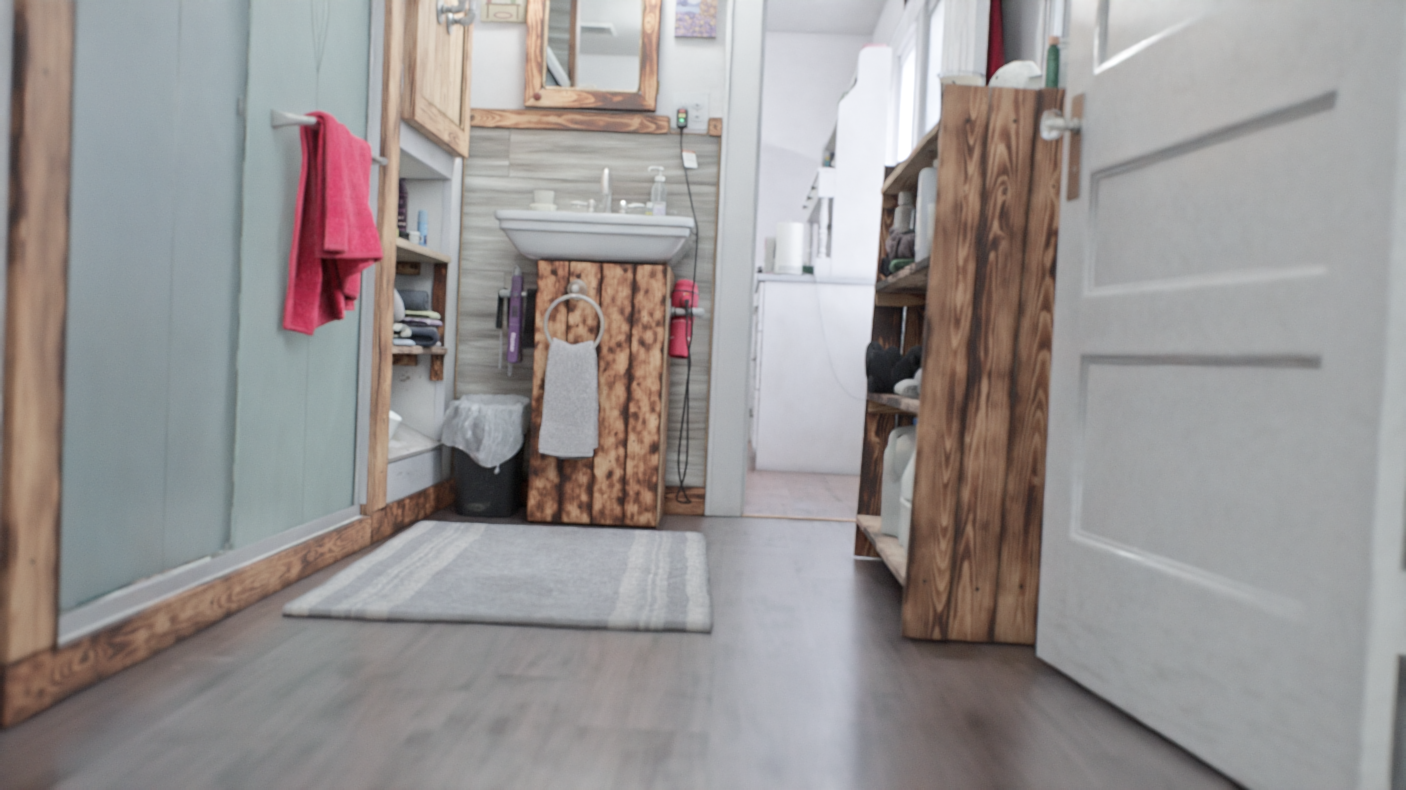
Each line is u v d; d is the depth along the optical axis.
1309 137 1.535
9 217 1.605
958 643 2.401
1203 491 1.747
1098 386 2.092
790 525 4.026
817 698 1.961
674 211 4.164
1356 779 1.380
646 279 3.769
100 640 1.868
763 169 8.188
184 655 2.050
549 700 1.882
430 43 3.576
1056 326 2.244
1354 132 1.429
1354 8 1.438
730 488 4.182
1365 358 1.394
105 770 1.496
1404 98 1.353
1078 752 1.742
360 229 2.746
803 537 3.763
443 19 3.689
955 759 1.685
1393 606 1.372
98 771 1.492
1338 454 1.434
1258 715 1.571
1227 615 1.651
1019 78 3.101
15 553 1.626
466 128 4.013
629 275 3.770
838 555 3.439
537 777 1.540
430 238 4.058
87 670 1.833
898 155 6.482
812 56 8.158
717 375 4.172
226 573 2.366
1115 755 1.735
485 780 1.521
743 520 4.099
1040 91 2.374
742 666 2.144
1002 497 2.399
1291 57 1.559
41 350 1.665
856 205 5.989
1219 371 1.718
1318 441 1.472
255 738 1.641
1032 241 2.383
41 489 1.681
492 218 4.180
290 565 2.665
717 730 1.768
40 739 1.598
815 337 5.991
